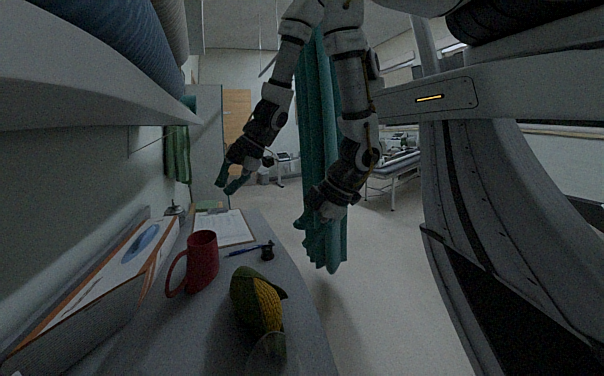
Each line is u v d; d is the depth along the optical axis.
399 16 3.156
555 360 0.376
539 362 0.389
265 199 3.081
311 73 1.269
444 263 0.456
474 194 0.397
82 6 0.064
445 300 0.471
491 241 0.390
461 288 0.439
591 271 0.332
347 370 0.883
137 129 0.689
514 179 0.355
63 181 0.372
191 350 0.308
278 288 0.321
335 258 1.068
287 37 0.402
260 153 0.401
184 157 1.137
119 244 0.498
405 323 1.014
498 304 0.403
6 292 0.353
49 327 0.343
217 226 0.637
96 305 0.354
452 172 0.428
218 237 0.558
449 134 0.440
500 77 0.210
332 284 1.162
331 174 0.324
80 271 0.425
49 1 0.058
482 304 0.420
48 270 0.391
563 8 0.220
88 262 0.460
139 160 0.681
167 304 0.366
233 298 0.328
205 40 3.868
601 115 0.191
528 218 0.353
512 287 0.383
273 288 0.320
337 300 1.074
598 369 0.352
